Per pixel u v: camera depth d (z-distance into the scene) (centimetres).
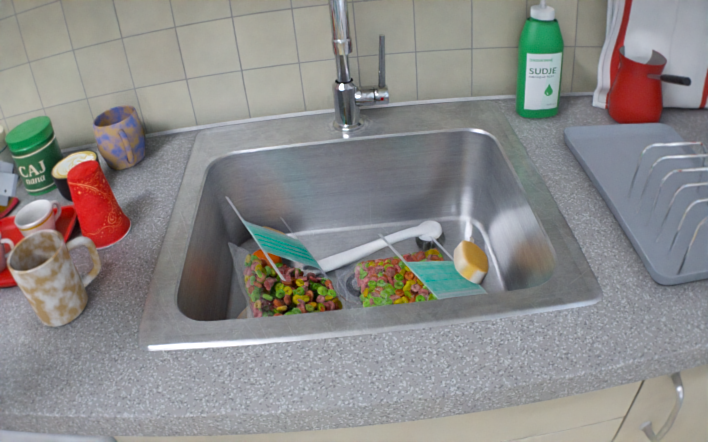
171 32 88.9
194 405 54.2
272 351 59.2
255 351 59.4
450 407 54.4
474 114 95.3
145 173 90.4
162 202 83.1
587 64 96.2
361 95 90.9
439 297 75.2
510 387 53.1
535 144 86.8
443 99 100.2
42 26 84.9
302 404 53.6
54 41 87.0
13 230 81.4
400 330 60.0
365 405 53.1
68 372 58.2
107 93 94.8
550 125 91.3
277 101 98.8
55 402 54.8
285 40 91.7
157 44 90.0
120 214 76.7
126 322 64.0
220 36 90.3
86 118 97.5
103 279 70.4
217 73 94.5
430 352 57.3
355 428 62.8
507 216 85.0
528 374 53.7
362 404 53.1
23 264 63.3
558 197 75.6
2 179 44.3
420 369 55.7
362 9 89.0
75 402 54.8
